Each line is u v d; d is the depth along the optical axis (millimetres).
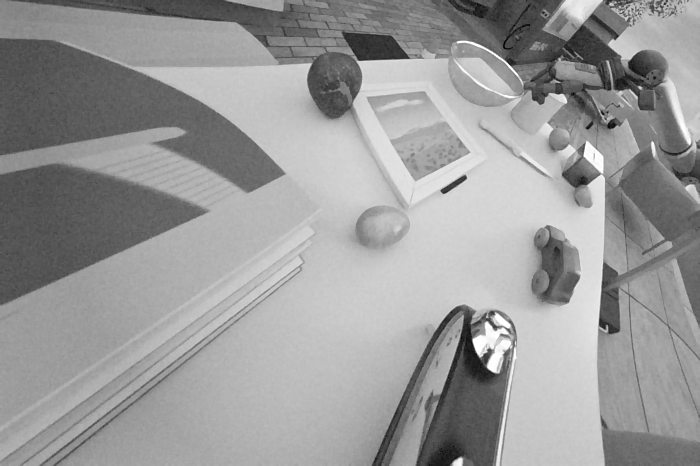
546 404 153
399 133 305
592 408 170
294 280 123
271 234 100
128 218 88
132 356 81
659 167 1588
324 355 113
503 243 283
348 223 176
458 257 227
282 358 107
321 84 215
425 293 171
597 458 155
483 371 92
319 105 224
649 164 1630
